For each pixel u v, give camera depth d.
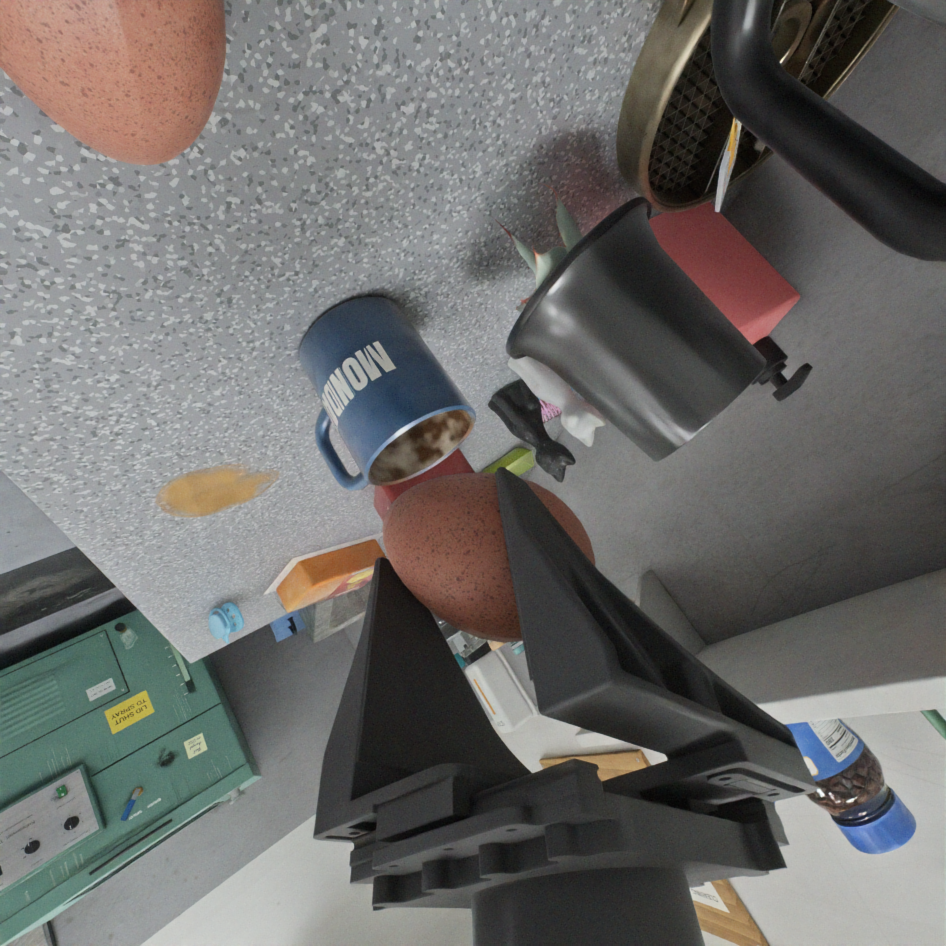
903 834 0.513
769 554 0.641
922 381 0.457
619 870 0.125
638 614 0.163
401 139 0.260
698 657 0.746
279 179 0.242
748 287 0.435
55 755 2.132
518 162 0.317
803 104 0.225
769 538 0.633
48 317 0.236
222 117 0.209
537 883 0.125
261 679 3.006
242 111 0.211
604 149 0.350
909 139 0.410
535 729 1.427
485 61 0.252
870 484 0.521
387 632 0.186
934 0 0.143
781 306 0.431
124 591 0.481
